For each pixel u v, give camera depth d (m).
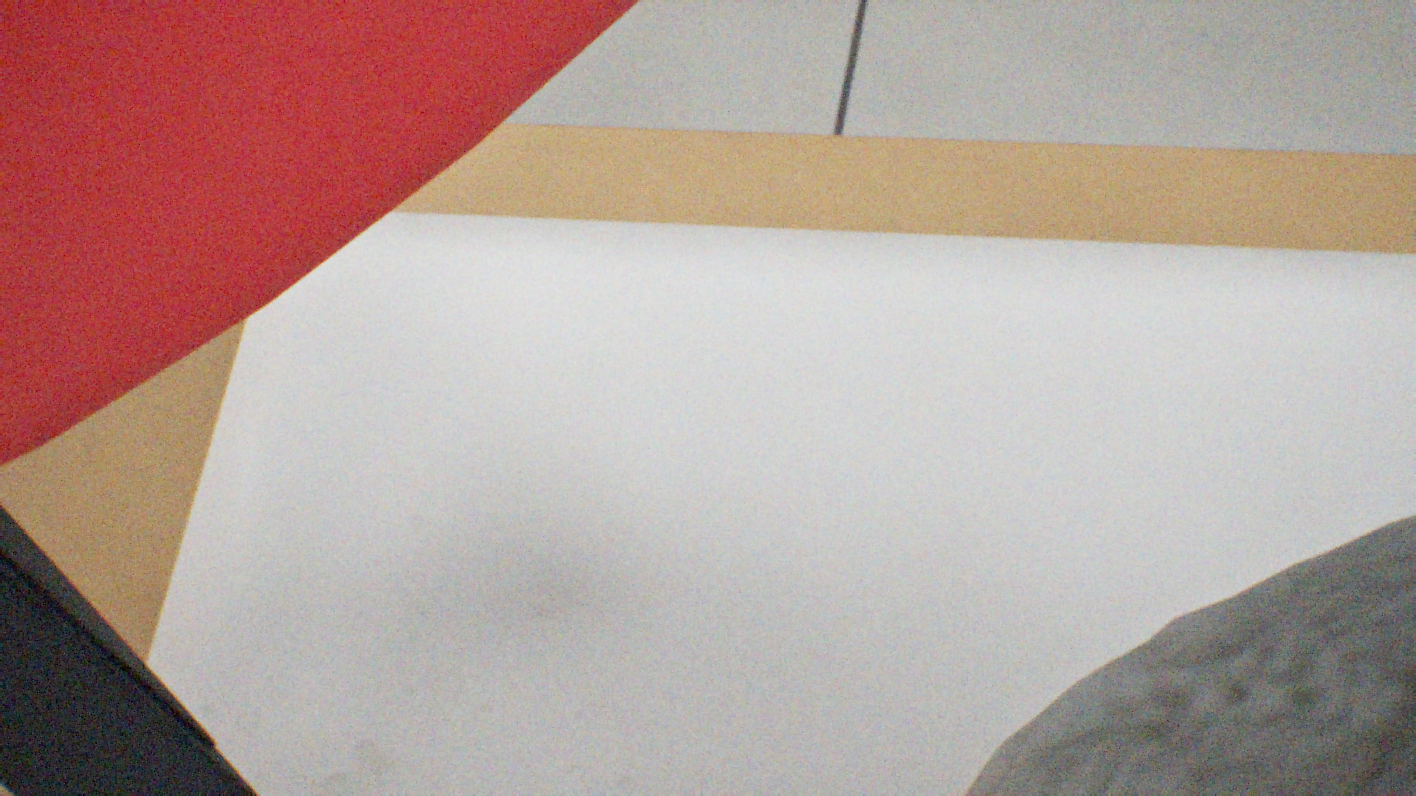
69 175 0.071
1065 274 0.452
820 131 1.501
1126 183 0.458
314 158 0.075
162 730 0.101
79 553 0.452
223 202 0.074
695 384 0.451
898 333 0.451
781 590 0.433
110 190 0.072
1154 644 0.228
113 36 0.069
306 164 0.075
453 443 0.452
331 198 0.077
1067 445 0.438
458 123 0.077
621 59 1.538
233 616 0.443
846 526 0.437
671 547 0.439
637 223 0.466
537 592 0.438
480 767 0.426
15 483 0.459
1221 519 0.429
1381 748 0.203
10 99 0.069
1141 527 0.430
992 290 0.452
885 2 1.532
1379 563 0.219
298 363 0.462
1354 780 0.201
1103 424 0.439
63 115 0.070
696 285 0.459
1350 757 0.203
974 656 0.424
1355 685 0.207
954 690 0.422
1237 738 0.209
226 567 0.447
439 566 0.442
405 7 0.073
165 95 0.071
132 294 0.075
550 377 0.455
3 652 0.096
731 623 0.432
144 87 0.071
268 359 0.463
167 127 0.072
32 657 0.097
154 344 0.077
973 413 0.443
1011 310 0.450
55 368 0.076
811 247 0.460
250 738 0.433
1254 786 0.205
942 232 0.458
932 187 0.462
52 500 0.457
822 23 1.532
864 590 0.431
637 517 0.442
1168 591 0.425
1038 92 1.494
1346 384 0.437
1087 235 0.455
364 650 0.438
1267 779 0.205
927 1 1.529
